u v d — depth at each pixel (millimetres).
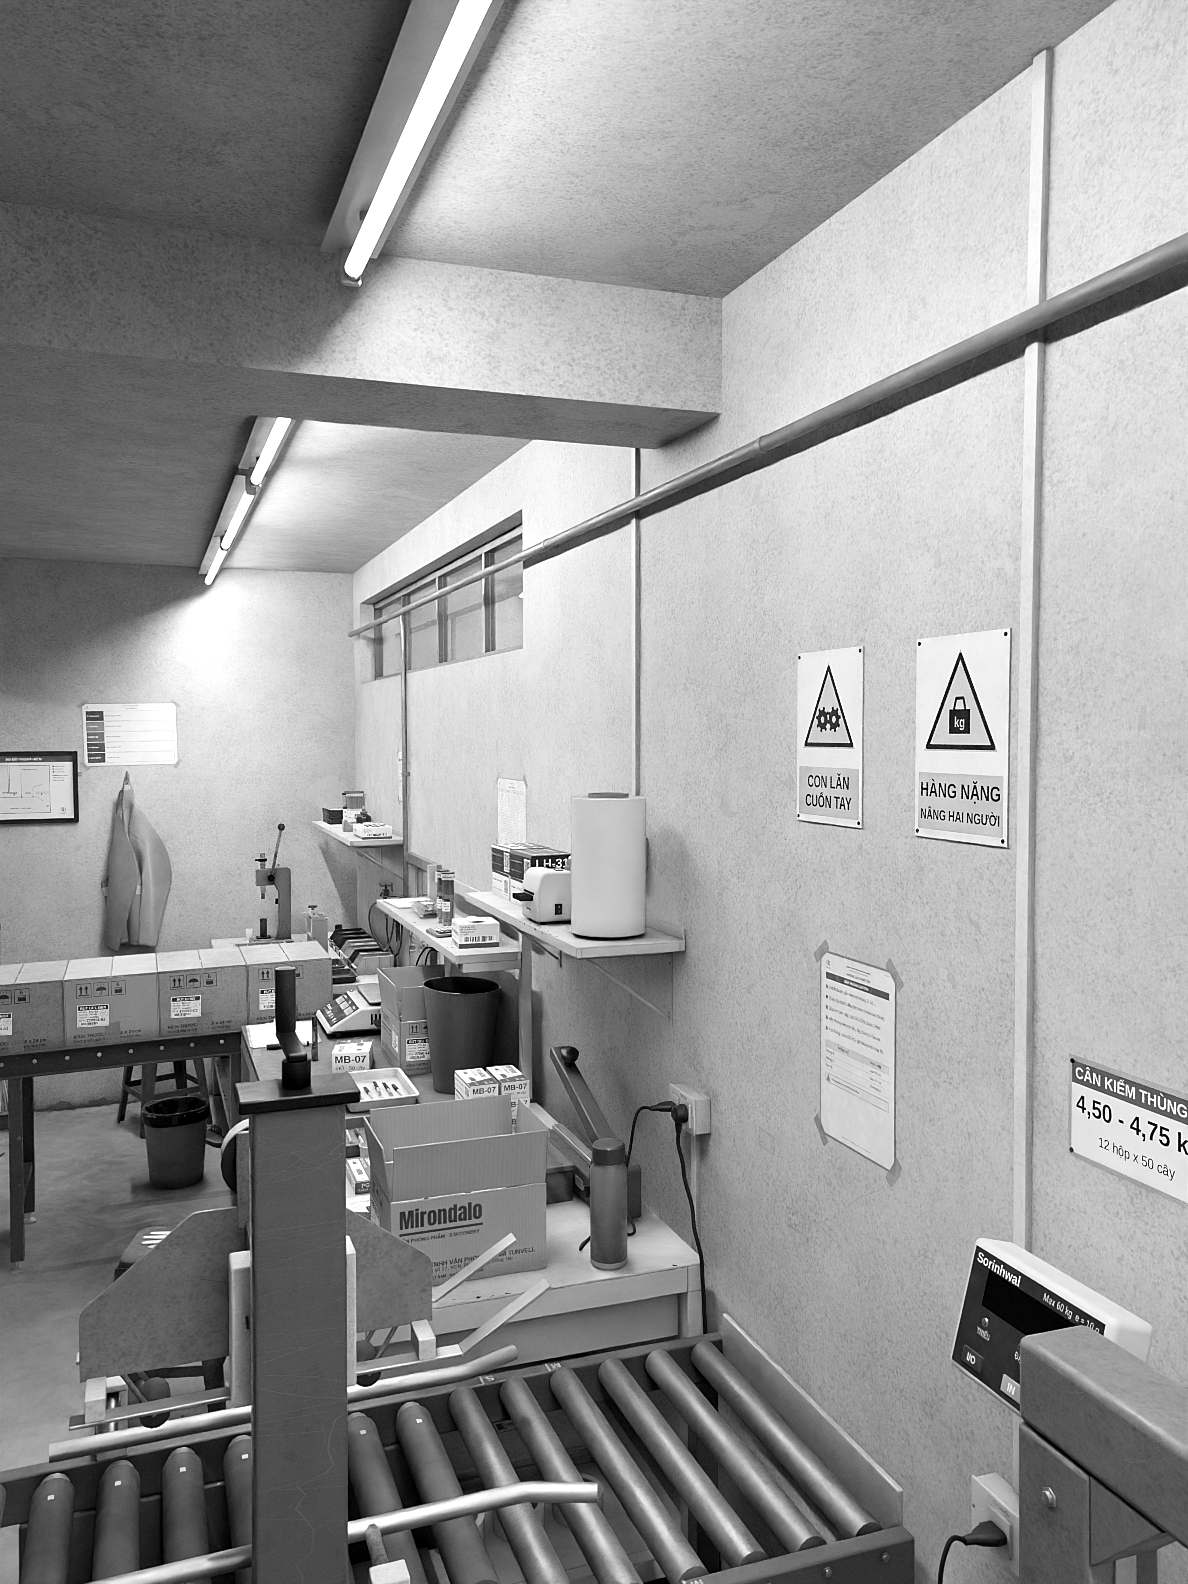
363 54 1506
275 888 6317
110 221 1978
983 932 1651
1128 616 1402
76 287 1965
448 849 4516
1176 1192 1355
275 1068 3815
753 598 2245
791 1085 2149
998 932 1622
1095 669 1451
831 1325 2042
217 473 3910
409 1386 1969
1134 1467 903
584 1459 2722
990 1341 1449
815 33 1465
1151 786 1375
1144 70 1374
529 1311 2301
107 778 6024
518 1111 2573
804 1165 2113
